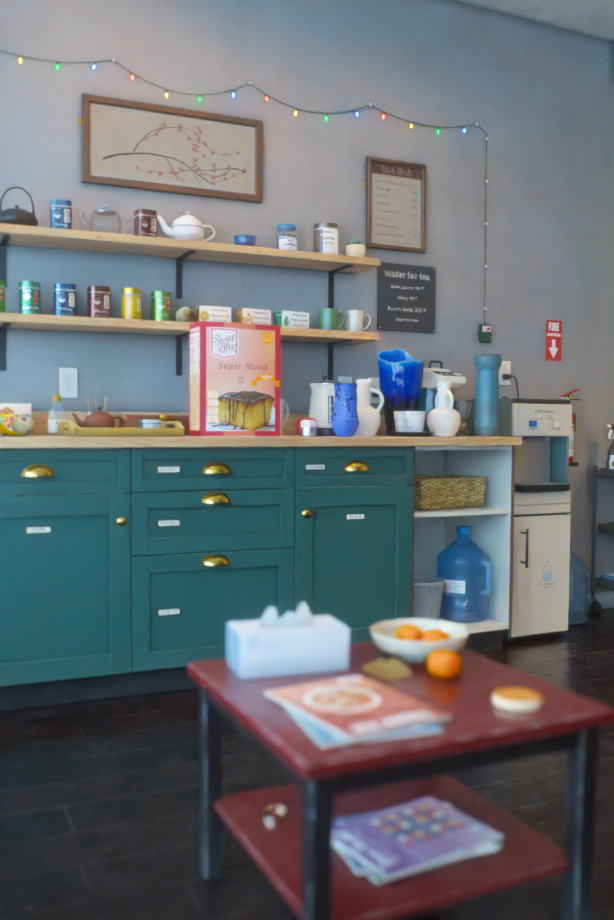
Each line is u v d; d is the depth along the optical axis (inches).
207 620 120.03
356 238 144.71
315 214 147.01
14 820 80.37
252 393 125.80
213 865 70.22
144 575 115.77
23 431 112.08
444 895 55.98
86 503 112.20
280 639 67.32
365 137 150.32
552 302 168.65
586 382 173.01
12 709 111.98
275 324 140.95
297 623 69.80
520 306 165.50
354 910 54.14
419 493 137.78
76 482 111.56
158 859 73.49
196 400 123.80
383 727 54.46
